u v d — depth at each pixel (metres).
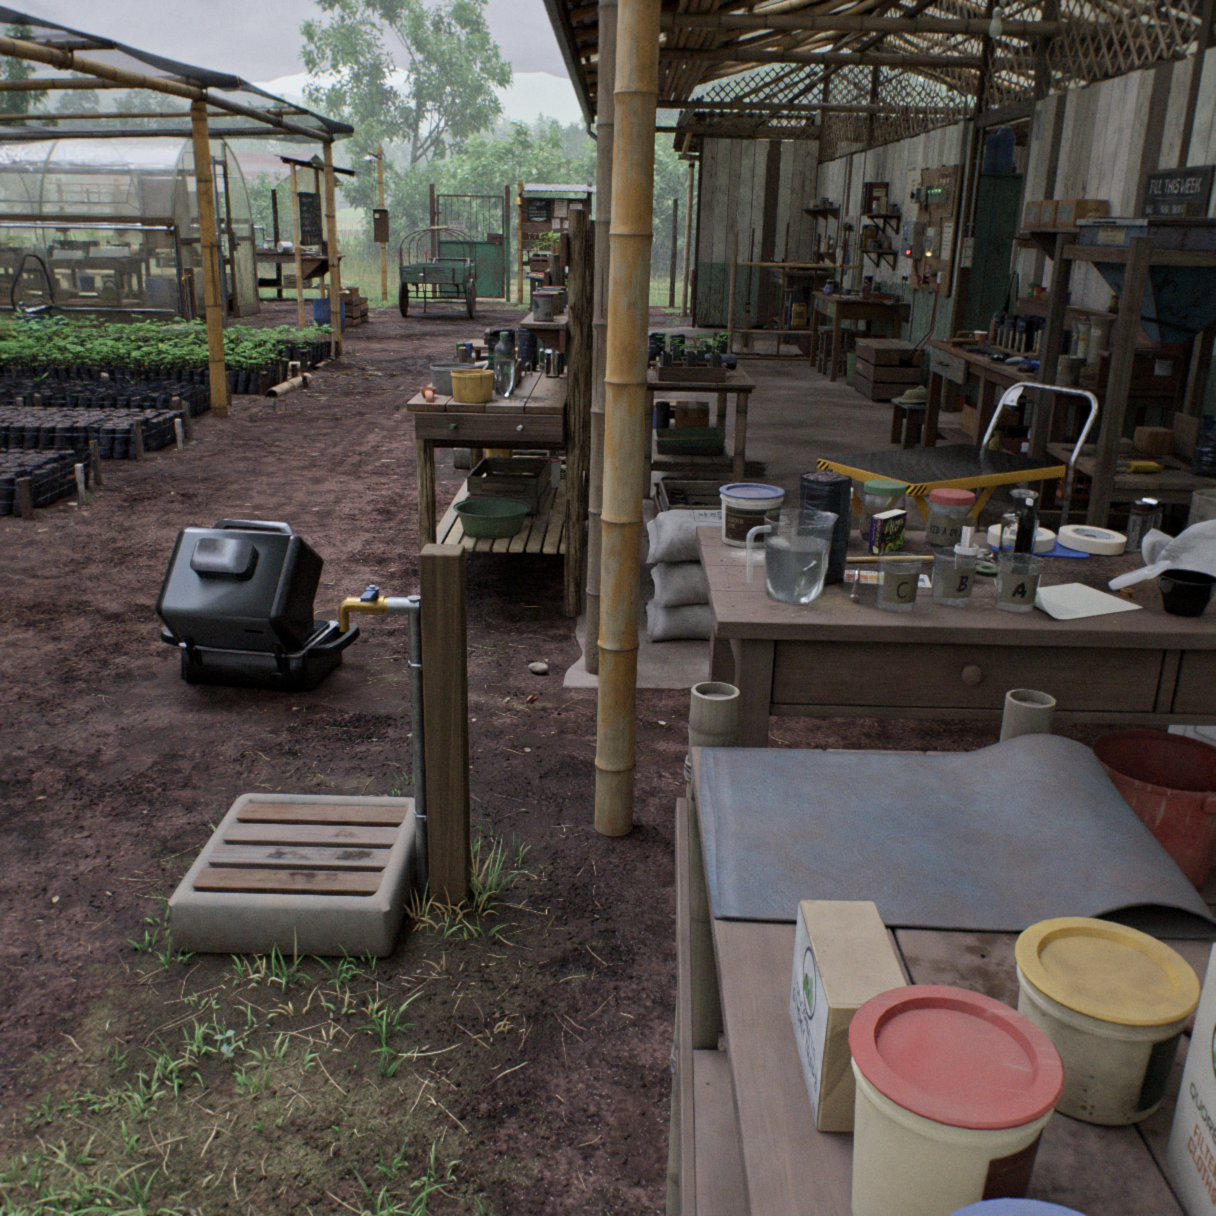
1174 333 4.529
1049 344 4.953
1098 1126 0.695
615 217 2.332
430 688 2.302
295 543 3.428
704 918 1.265
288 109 9.519
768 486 2.271
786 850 0.986
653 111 2.274
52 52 5.603
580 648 3.973
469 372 4.135
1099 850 0.950
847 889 0.931
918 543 2.289
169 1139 1.818
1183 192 5.347
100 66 6.114
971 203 8.770
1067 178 6.800
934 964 0.846
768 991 0.812
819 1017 0.683
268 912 2.250
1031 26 7.112
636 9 2.199
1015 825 1.027
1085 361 5.894
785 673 1.889
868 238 11.563
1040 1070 0.575
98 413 7.273
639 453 2.483
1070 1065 0.689
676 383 5.889
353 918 2.252
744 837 1.005
